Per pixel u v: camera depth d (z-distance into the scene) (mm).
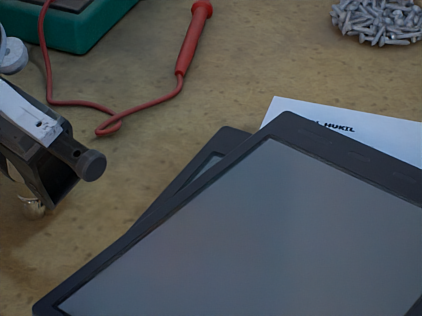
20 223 496
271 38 651
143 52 633
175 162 540
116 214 503
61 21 613
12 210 504
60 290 413
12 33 635
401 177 481
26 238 487
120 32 653
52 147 383
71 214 502
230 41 647
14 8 623
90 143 552
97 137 557
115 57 628
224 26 663
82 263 473
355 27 643
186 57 613
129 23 664
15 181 484
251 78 611
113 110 579
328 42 649
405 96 598
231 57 631
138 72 614
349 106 588
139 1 689
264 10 682
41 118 384
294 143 502
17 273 467
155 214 454
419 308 409
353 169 485
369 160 491
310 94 598
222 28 661
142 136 559
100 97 590
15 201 510
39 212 495
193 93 596
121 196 515
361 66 625
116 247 435
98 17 627
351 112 582
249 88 602
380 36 639
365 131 567
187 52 617
